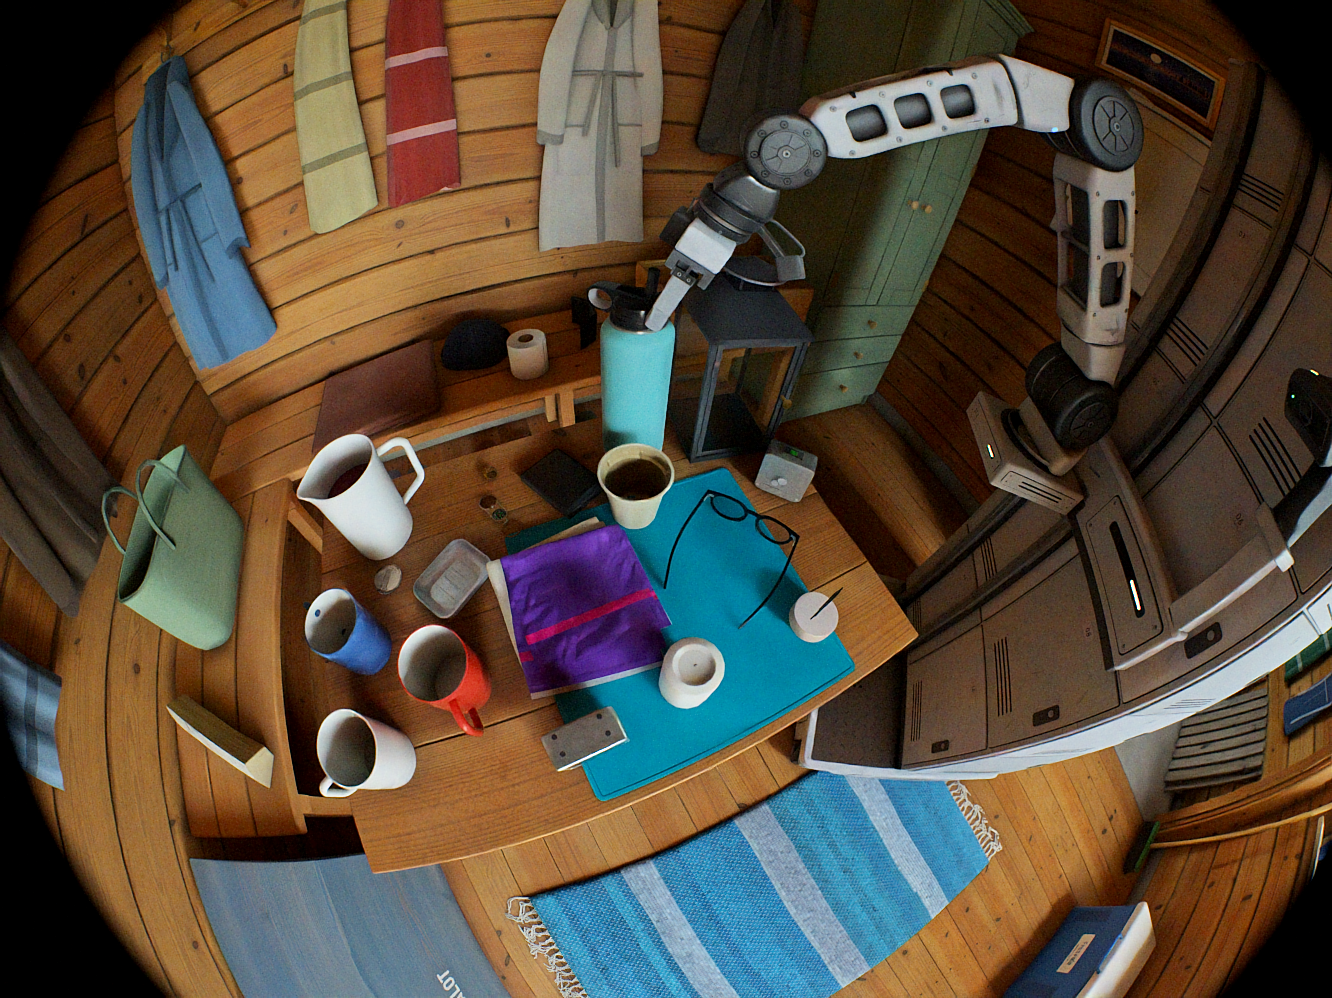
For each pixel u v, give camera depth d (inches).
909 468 66.82
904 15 18.33
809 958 23.78
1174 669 9.62
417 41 15.15
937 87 7.28
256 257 22.39
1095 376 13.74
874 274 48.30
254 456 29.66
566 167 32.80
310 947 6.98
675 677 14.51
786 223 48.95
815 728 34.44
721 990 21.31
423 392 36.13
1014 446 18.95
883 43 22.66
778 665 18.50
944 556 35.07
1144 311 14.01
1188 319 10.31
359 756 12.15
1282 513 3.89
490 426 59.59
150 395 16.05
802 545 22.82
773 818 33.74
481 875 26.12
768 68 29.89
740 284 18.29
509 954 21.17
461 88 22.90
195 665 16.16
